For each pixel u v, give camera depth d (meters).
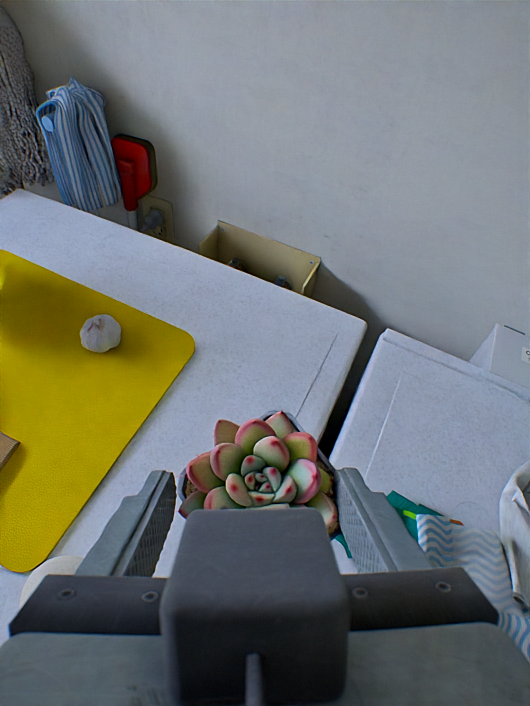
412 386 0.563
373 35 0.465
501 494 0.480
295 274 0.796
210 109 0.628
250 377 0.544
